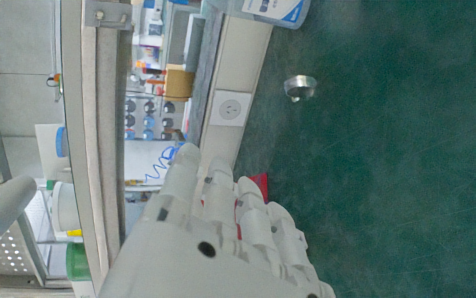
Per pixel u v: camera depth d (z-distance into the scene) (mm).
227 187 137
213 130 650
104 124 349
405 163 273
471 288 196
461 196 215
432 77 243
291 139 480
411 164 266
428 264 240
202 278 63
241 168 689
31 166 3083
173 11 2529
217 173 138
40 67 3075
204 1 1090
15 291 841
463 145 215
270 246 109
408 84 269
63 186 565
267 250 105
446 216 228
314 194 417
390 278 281
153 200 85
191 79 1225
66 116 329
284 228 133
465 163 213
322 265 392
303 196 444
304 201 441
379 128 306
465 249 207
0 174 607
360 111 333
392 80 288
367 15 317
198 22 1033
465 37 207
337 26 370
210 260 72
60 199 540
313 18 421
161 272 58
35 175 2986
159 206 85
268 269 87
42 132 811
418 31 254
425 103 251
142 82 3144
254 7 406
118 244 486
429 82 246
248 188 151
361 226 327
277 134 526
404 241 269
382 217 298
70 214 544
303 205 443
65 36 276
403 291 263
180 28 3347
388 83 293
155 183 3509
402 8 269
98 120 356
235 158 718
